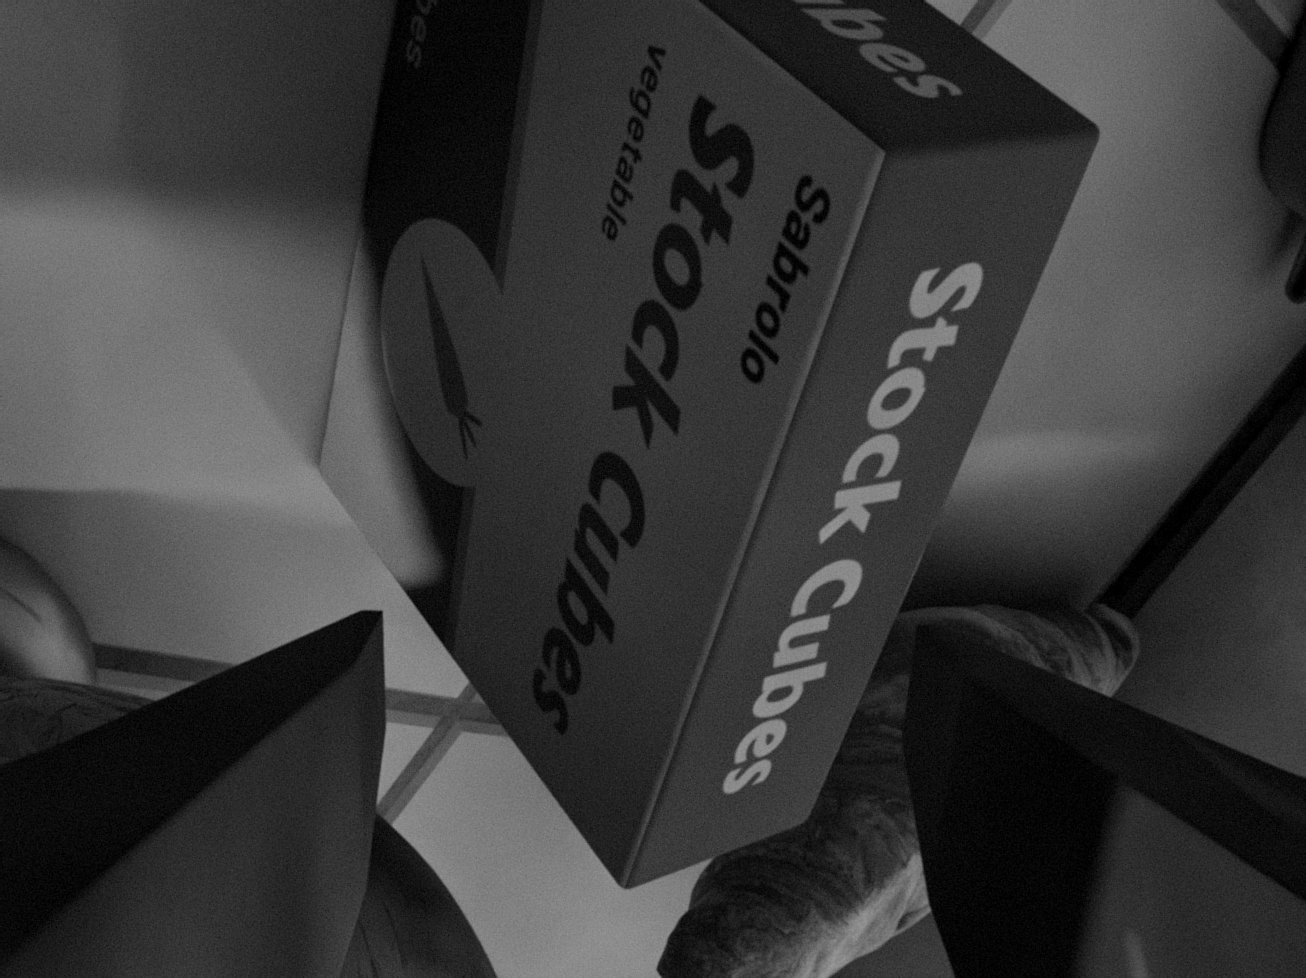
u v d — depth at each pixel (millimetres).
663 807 179
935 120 142
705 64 151
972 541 336
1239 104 295
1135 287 313
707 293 156
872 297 146
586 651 183
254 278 203
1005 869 108
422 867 173
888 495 166
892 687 297
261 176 195
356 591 247
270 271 204
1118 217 296
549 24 168
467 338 191
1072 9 255
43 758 89
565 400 177
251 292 204
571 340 175
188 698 102
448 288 192
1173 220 306
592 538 178
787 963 277
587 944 350
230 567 230
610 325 169
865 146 137
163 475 214
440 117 187
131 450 209
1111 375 327
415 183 194
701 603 165
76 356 196
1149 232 304
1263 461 371
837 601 173
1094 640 336
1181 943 86
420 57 188
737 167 150
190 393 208
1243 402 365
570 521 181
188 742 93
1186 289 323
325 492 231
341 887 114
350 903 117
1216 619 370
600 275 169
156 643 231
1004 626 306
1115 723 103
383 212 201
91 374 199
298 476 227
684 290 159
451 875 306
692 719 172
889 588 177
